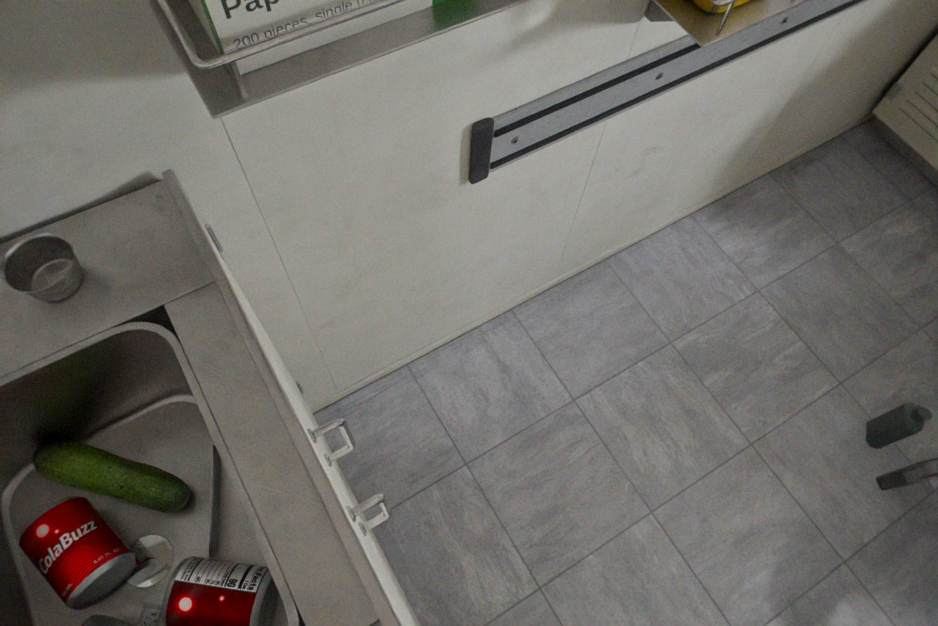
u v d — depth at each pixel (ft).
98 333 2.010
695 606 4.398
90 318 2.027
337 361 4.415
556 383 5.084
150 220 2.202
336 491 2.087
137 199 2.238
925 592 4.513
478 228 3.955
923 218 6.014
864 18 4.531
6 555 2.116
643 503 4.695
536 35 2.800
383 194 3.138
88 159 2.104
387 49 1.759
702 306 5.467
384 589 1.903
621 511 4.661
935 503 4.802
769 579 4.501
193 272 2.119
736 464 4.861
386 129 2.768
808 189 6.102
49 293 1.976
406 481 4.681
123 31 1.831
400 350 4.866
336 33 1.743
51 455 2.156
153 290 2.082
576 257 5.290
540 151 3.611
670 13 2.621
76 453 2.160
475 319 5.191
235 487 1.818
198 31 1.754
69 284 2.010
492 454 4.802
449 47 2.576
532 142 3.407
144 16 1.829
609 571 4.472
